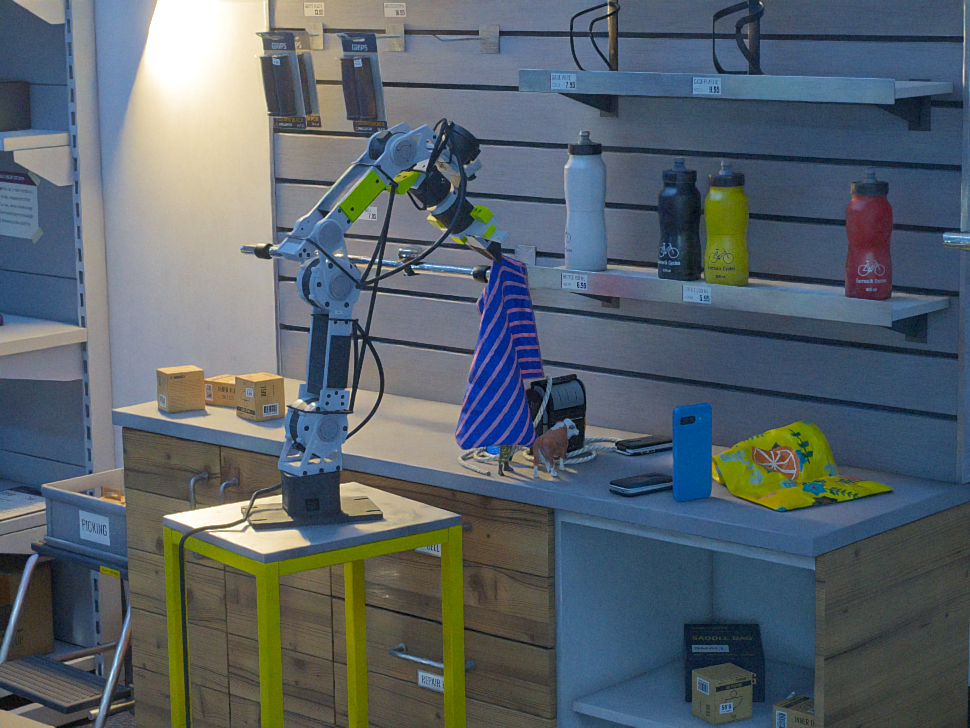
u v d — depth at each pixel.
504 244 4.289
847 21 3.726
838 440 3.853
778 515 3.523
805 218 3.850
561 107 4.151
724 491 3.685
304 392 3.707
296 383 4.679
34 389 5.321
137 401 5.129
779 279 3.898
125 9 4.968
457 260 4.374
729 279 3.810
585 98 4.024
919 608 3.641
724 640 3.894
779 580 4.002
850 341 3.825
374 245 4.516
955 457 3.706
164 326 5.030
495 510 3.827
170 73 4.899
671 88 3.764
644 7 3.995
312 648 4.179
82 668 5.239
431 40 4.339
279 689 3.526
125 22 4.974
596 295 4.103
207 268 4.908
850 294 3.659
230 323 4.884
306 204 4.628
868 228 3.623
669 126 3.995
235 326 4.875
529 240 4.246
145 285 5.054
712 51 3.912
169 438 4.366
